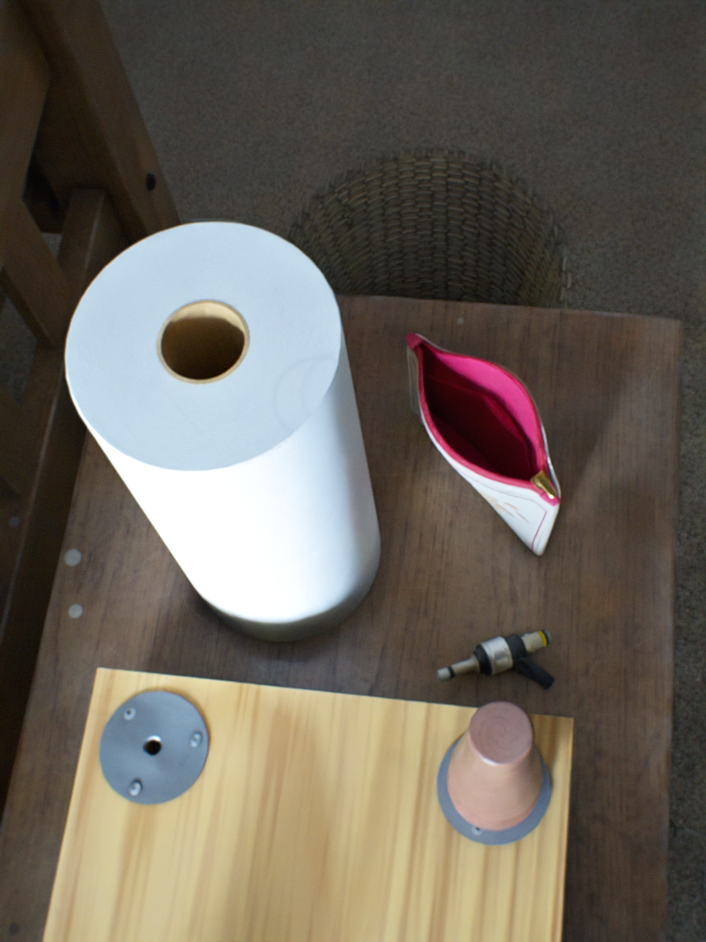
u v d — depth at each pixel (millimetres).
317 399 540
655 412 829
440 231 1247
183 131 1507
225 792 690
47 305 951
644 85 1483
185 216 1461
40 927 736
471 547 804
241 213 1457
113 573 815
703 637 1236
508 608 787
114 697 714
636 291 1383
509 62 1510
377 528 779
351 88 1512
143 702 711
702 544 1271
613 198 1429
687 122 1460
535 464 739
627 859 727
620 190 1432
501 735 539
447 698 769
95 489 838
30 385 973
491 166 1144
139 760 697
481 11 1541
